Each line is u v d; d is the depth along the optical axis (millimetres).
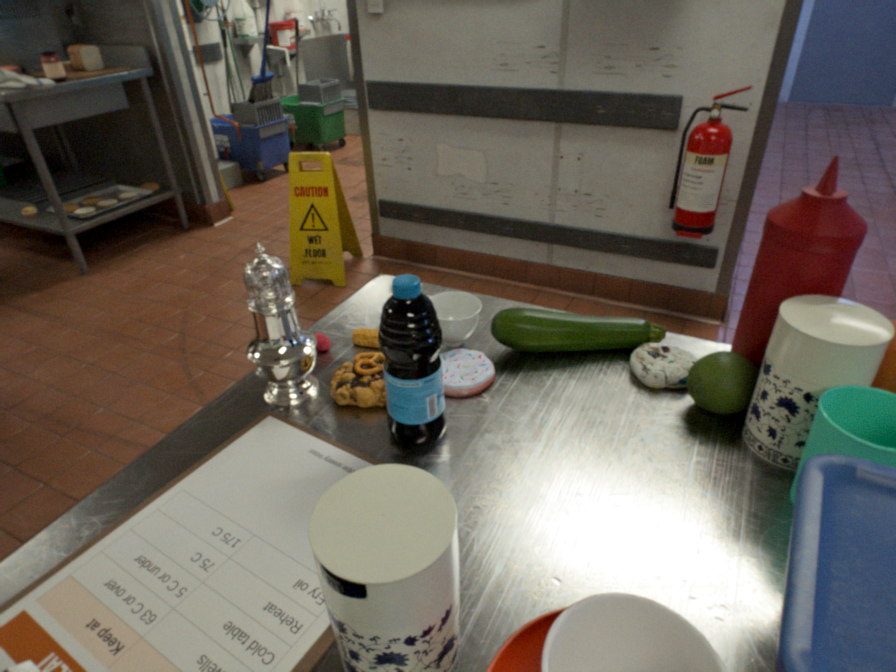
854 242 491
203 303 2726
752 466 517
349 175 4385
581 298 2640
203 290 2838
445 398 614
